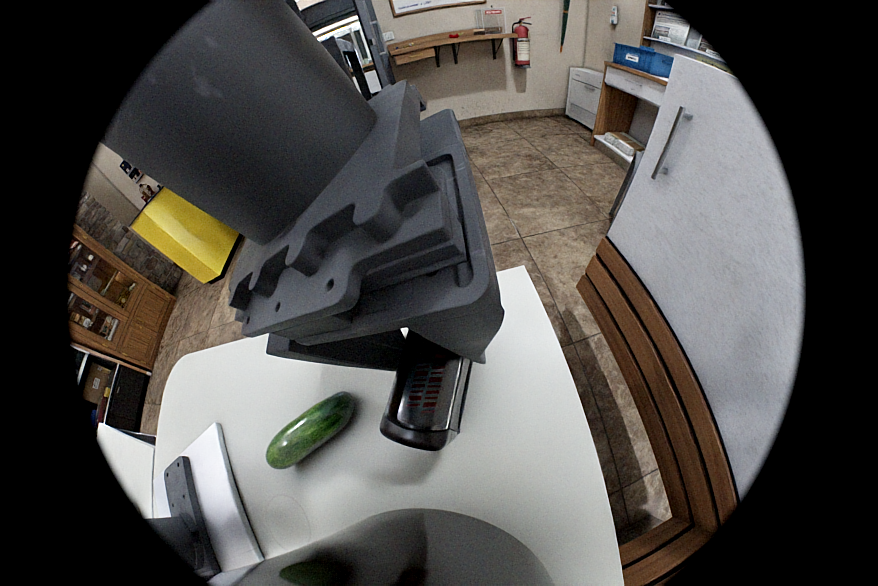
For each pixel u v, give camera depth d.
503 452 0.133
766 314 0.160
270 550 0.103
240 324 1.295
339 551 0.051
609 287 0.615
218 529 0.103
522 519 0.105
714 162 0.197
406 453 0.144
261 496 0.132
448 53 1.485
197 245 1.380
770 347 0.151
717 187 0.210
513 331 0.178
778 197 0.106
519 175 1.503
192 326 1.441
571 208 1.245
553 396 0.145
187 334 1.406
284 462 0.127
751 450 0.154
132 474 0.134
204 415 0.183
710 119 0.168
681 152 0.255
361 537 0.066
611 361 0.775
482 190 1.472
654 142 0.305
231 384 0.200
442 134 0.076
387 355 0.113
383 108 0.054
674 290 0.379
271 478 0.141
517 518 0.106
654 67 0.689
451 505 0.119
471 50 1.473
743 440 0.180
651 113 1.129
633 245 0.483
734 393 0.223
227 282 1.608
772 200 0.118
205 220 1.478
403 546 0.060
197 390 0.204
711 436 0.258
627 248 0.509
